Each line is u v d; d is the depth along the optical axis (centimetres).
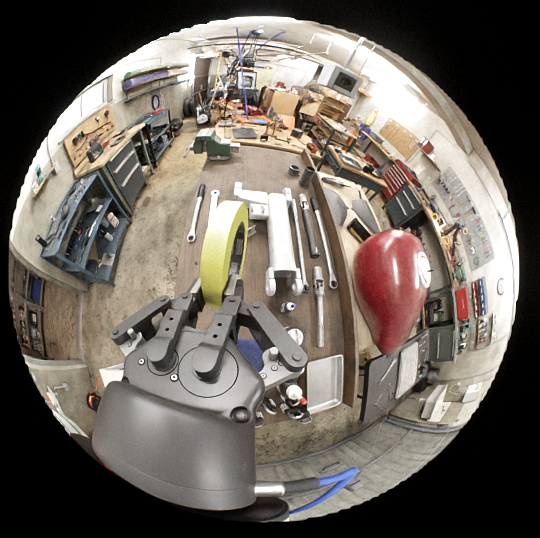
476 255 75.2
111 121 56.9
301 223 68.6
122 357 94.1
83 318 90.2
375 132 246.1
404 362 67.4
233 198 66.2
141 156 153.5
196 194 63.5
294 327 46.4
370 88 155.3
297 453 86.5
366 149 302.7
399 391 59.3
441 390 58.6
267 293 50.7
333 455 72.1
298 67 209.0
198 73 162.8
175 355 6.9
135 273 124.7
